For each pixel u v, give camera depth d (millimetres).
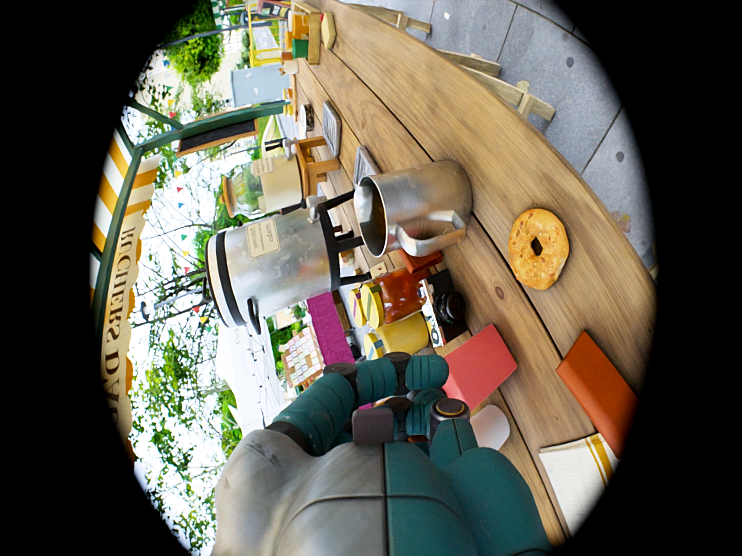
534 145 247
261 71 2845
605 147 604
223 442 7651
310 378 4308
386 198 306
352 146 750
